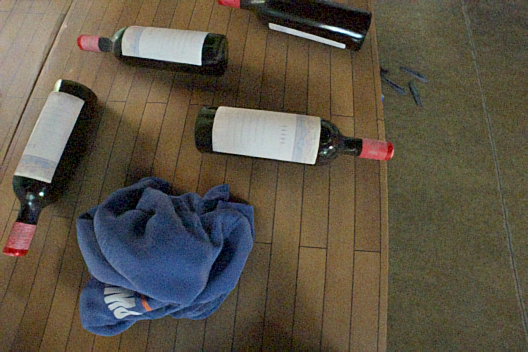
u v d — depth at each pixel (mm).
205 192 429
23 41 543
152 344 363
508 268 1198
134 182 438
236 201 424
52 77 510
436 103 1481
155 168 444
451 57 1579
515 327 1123
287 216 415
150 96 487
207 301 344
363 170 433
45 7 573
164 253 265
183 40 430
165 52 437
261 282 387
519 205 1289
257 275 390
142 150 454
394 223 1285
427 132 1427
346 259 393
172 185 434
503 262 1207
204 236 344
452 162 1371
